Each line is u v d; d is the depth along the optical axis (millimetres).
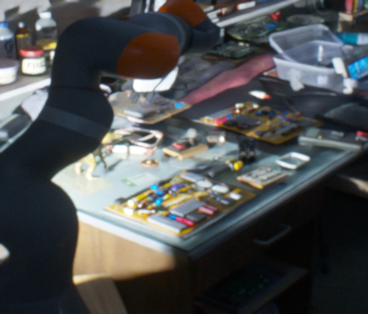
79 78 1635
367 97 2896
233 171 2376
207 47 1994
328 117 2682
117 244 2119
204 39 1964
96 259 2192
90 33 1658
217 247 2019
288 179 2317
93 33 1656
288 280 2445
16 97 2775
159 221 2048
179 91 3028
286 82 3066
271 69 3213
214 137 2511
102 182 2320
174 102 2721
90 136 1599
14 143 1622
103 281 1883
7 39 2577
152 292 2089
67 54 1657
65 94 1617
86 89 1623
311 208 2349
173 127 2701
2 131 2549
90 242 2186
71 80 1631
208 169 2391
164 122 2742
